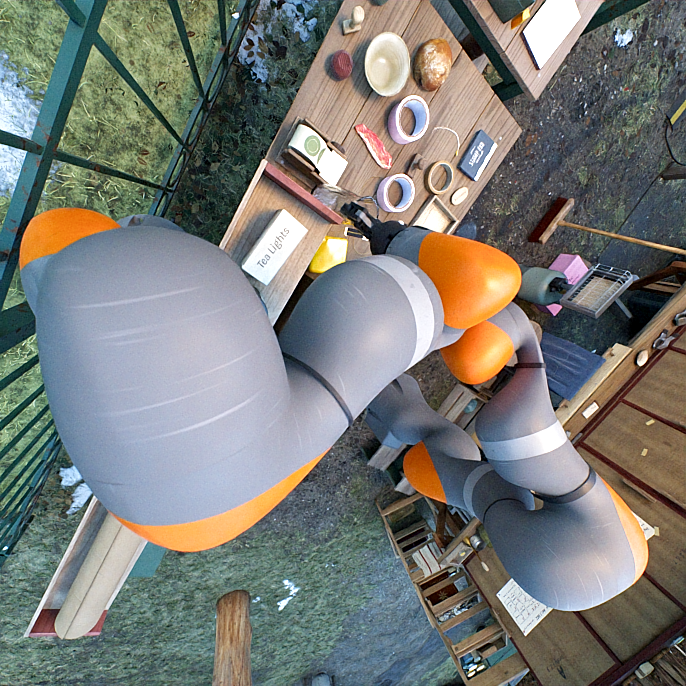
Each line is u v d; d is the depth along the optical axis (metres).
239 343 0.154
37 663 2.495
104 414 0.130
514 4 0.697
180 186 1.447
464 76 0.829
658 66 1.875
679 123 2.087
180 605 2.697
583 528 0.476
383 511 2.716
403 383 1.150
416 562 2.420
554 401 3.012
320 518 2.745
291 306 0.825
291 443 0.207
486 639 1.857
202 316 0.142
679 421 1.526
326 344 0.251
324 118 0.779
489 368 0.513
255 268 0.484
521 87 0.843
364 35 0.732
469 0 0.717
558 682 1.498
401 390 1.125
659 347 1.646
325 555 2.998
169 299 0.135
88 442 0.138
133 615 2.580
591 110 1.870
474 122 0.886
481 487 0.664
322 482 2.559
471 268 0.374
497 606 1.823
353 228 0.914
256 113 1.408
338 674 4.238
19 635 2.317
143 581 2.449
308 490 2.551
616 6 1.134
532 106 1.759
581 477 0.479
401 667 4.795
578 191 2.085
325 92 0.757
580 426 1.810
